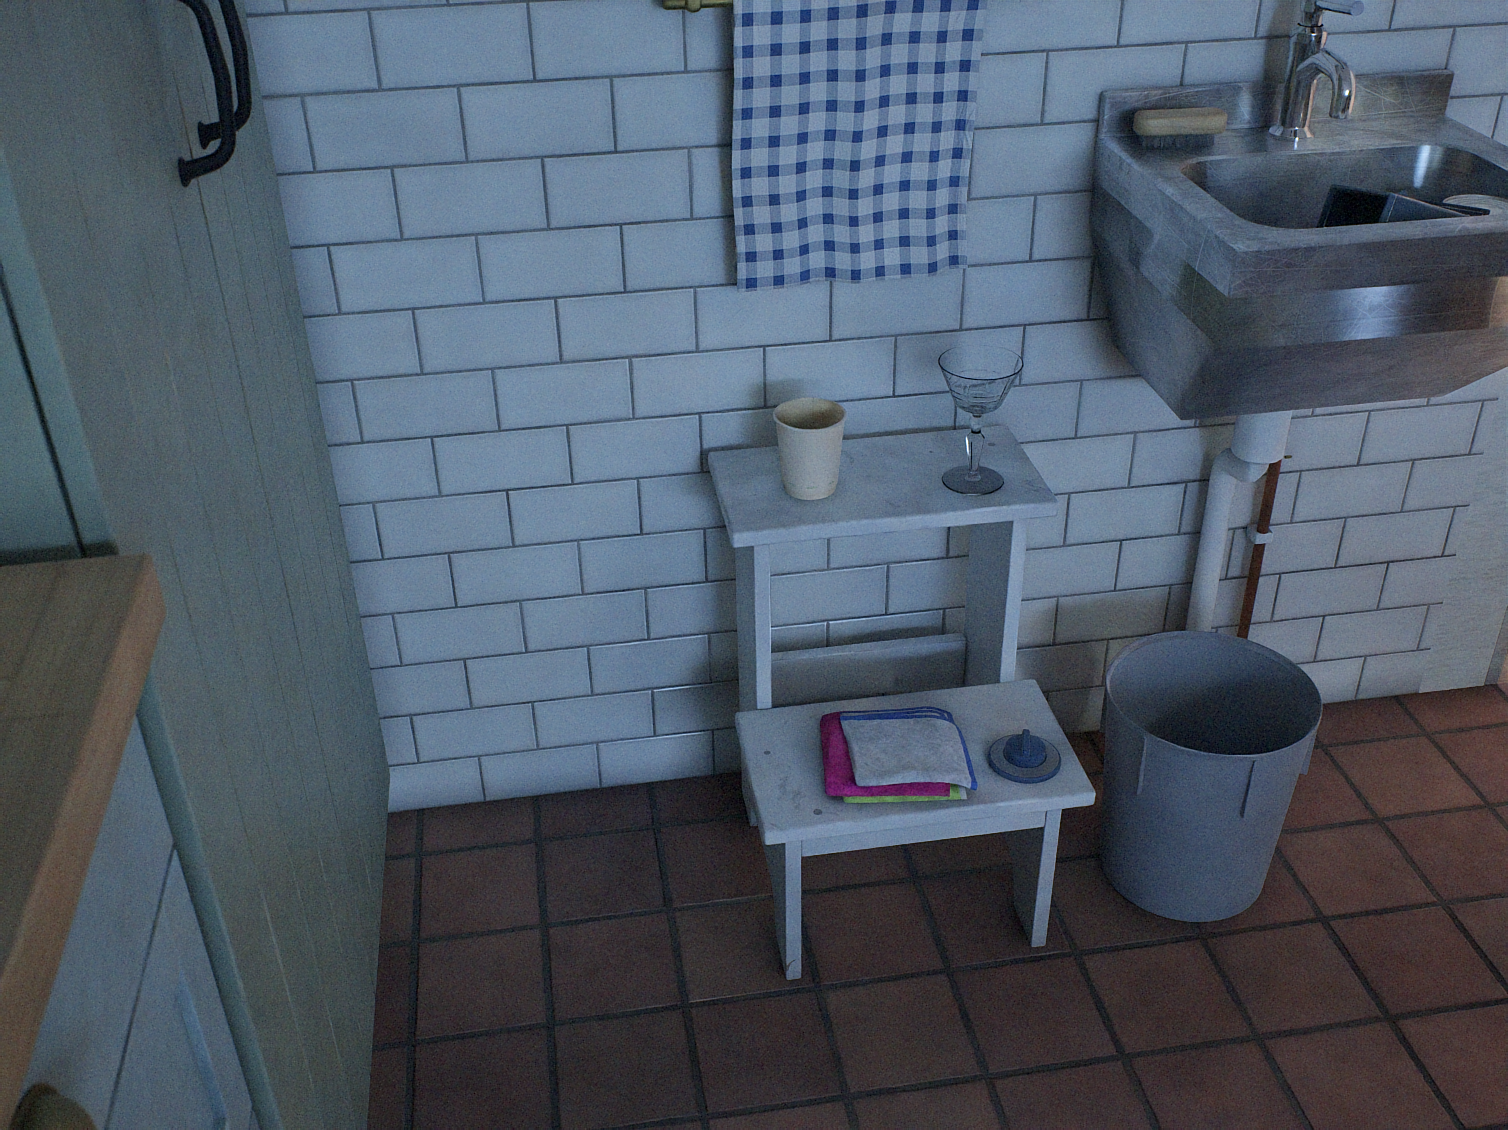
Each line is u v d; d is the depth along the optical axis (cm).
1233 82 163.9
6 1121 53.9
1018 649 200.7
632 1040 166.1
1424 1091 158.4
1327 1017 166.9
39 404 78.8
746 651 179.4
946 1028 166.7
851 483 168.2
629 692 194.4
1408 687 215.4
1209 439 187.8
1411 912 180.1
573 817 197.2
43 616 75.6
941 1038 165.5
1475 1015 166.8
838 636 194.9
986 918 180.6
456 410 170.0
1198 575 194.3
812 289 169.0
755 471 171.0
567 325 166.7
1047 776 163.0
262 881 111.4
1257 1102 157.6
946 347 175.4
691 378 172.4
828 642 195.2
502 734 194.8
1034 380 179.5
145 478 90.6
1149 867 177.0
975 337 175.3
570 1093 160.3
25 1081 64.0
